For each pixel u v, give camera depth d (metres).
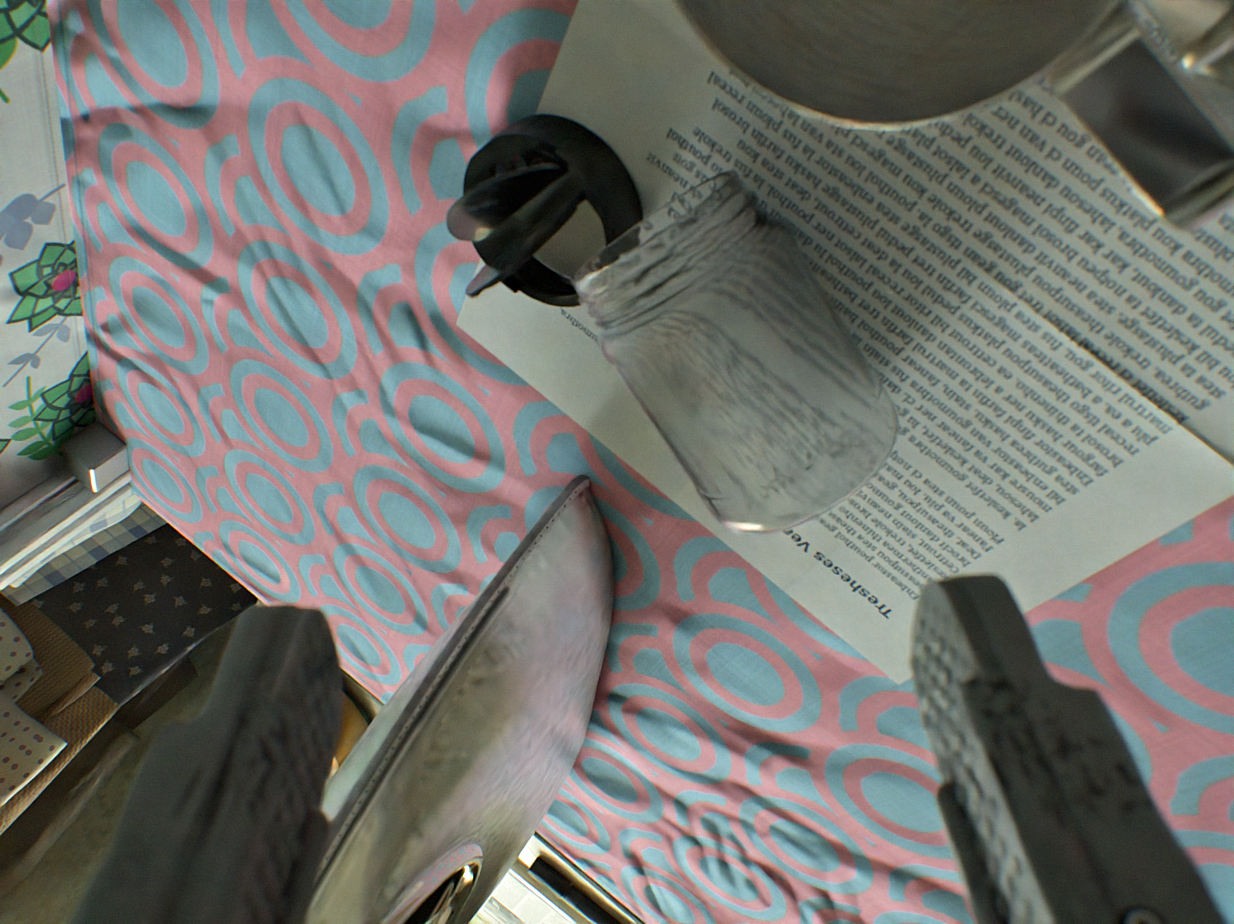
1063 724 0.122
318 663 0.150
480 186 0.271
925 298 0.257
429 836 0.328
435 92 0.305
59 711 1.108
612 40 0.261
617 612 0.426
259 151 0.369
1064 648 0.303
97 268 0.494
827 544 0.331
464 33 0.286
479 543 0.454
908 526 0.307
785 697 0.397
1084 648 0.299
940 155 0.232
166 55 0.365
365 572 0.538
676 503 0.361
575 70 0.273
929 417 0.278
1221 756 0.295
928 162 0.235
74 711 1.081
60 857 1.334
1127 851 0.107
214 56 0.351
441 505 0.452
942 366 0.266
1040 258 0.234
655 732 0.471
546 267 0.323
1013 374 0.256
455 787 0.334
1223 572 0.258
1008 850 0.124
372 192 0.349
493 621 0.345
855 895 0.461
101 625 1.254
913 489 0.297
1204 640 0.274
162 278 0.465
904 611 0.330
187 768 0.122
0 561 0.577
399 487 0.463
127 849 0.114
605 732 0.499
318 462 0.491
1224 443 0.237
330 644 0.156
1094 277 0.230
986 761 0.122
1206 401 0.233
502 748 0.349
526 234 0.289
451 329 0.371
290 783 0.135
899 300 0.261
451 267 0.350
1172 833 0.110
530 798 0.411
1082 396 0.250
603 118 0.277
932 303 0.257
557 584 0.363
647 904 0.604
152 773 0.122
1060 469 0.266
